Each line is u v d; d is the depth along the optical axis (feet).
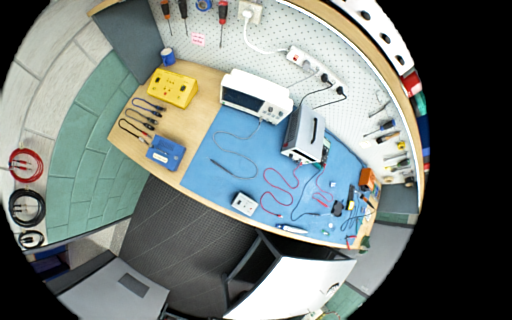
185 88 1.876
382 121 0.759
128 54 1.444
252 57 1.585
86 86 1.196
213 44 1.648
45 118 0.683
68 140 1.206
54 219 0.901
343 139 1.797
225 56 1.808
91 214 2.057
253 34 1.199
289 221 1.613
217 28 1.319
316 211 1.610
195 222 4.334
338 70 0.900
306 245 3.834
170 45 1.970
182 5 0.971
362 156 1.646
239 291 3.431
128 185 3.522
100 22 0.666
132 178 3.651
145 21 1.251
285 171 1.786
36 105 0.475
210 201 1.740
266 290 1.680
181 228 4.282
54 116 0.831
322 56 0.916
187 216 4.388
